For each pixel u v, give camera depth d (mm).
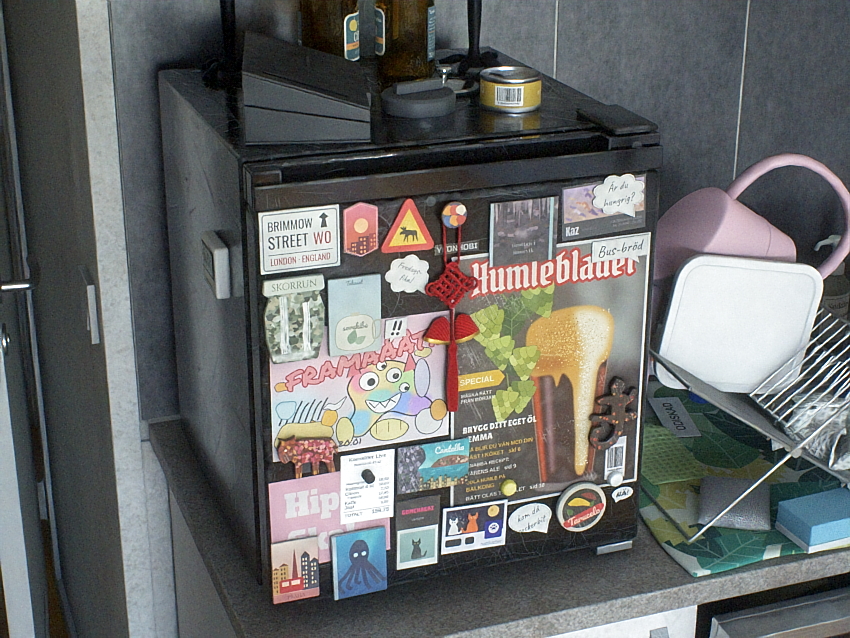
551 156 1502
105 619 2450
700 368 1822
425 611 1615
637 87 2128
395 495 1577
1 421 2264
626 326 1603
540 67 2063
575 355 1594
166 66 1881
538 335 1568
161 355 2018
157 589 2146
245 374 1544
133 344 1998
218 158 1531
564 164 1507
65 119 2069
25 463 2690
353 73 1609
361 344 1491
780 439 1751
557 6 2041
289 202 1417
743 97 2196
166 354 2020
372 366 1512
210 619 1890
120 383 2010
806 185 2292
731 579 1685
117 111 1881
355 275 1469
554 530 1667
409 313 1505
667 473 1892
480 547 1635
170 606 2164
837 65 2234
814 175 2291
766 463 1931
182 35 1874
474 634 1584
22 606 2387
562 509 1648
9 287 2241
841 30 2215
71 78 1945
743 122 2212
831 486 1870
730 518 1758
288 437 1507
